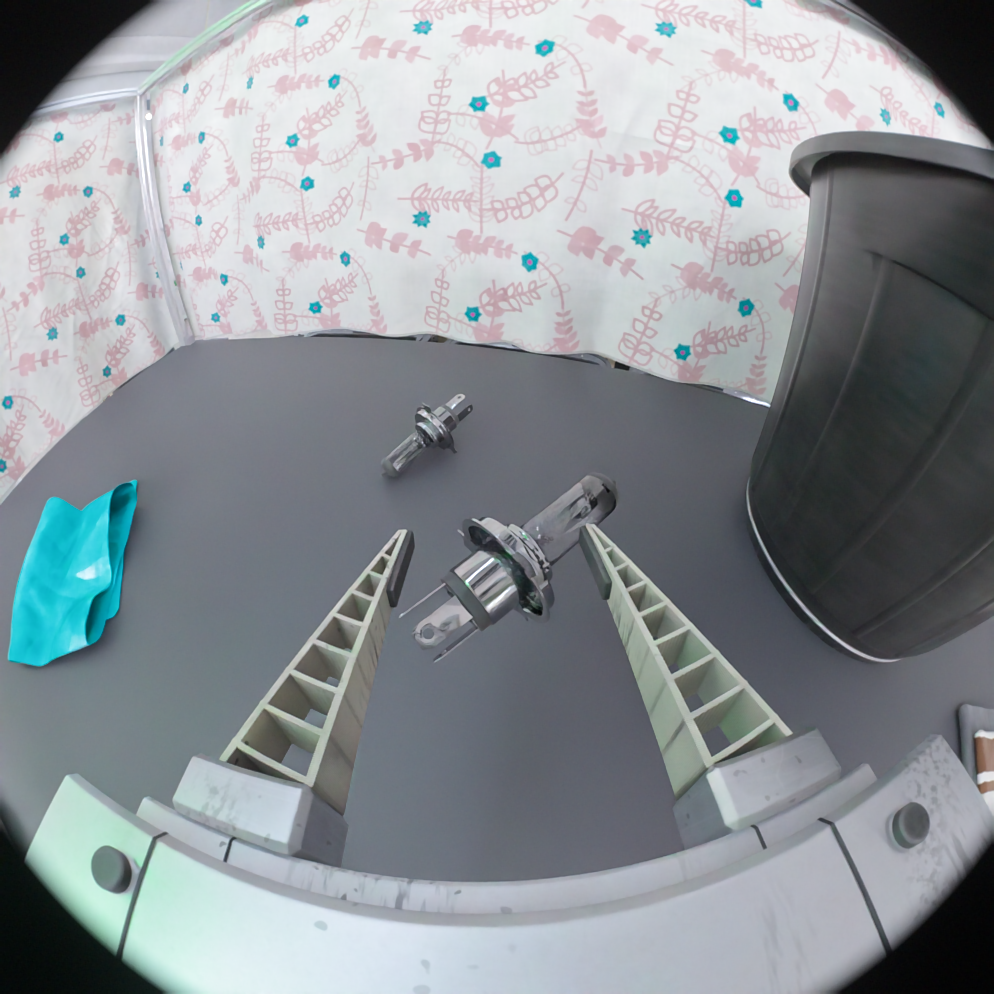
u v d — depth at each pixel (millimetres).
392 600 93
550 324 424
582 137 260
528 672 173
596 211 324
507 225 363
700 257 315
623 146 267
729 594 206
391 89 243
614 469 291
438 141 300
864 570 130
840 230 98
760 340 371
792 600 190
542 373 410
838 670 158
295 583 201
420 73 232
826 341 133
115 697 120
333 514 243
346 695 58
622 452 308
